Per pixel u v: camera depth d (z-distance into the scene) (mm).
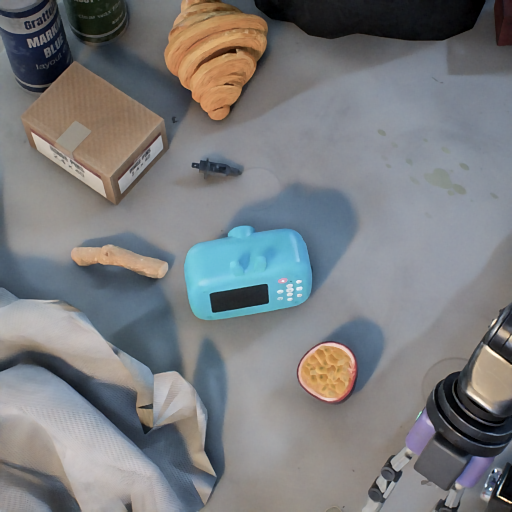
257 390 1216
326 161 1329
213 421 1204
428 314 1246
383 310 1250
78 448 1113
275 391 1215
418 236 1286
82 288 1272
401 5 1350
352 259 1277
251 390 1217
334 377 1179
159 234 1297
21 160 1342
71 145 1283
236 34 1337
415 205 1302
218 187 1319
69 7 1362
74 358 1173
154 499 1122
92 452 1114
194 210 1308
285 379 1221
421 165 1323
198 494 1166
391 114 1353
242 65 1347
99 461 1114
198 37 1329
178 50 1336
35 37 1293
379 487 1035
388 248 1281
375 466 1179
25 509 1121
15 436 1167
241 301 1216
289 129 1349
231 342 1240
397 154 1330
